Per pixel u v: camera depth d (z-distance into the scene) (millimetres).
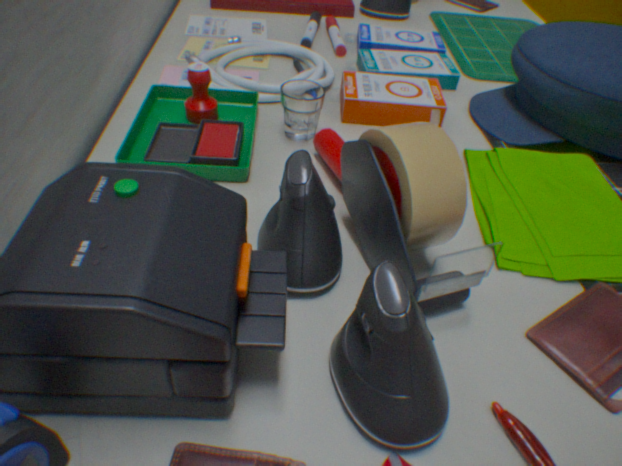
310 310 372
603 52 516
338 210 465
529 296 403
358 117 584
